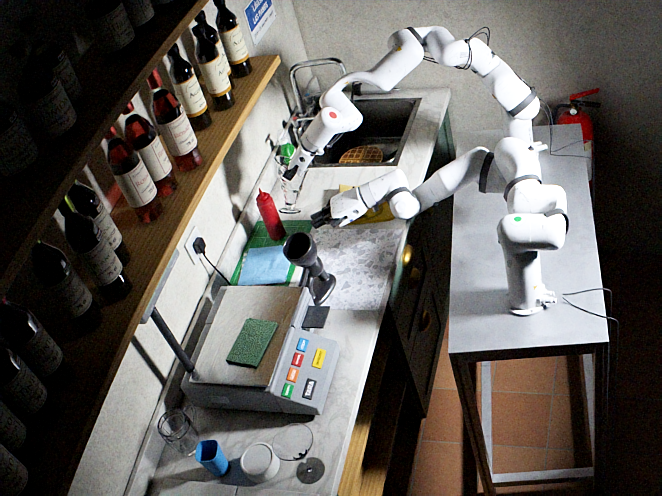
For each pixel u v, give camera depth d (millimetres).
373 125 2904
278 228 2358
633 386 3132
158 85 1531
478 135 2637
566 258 2288
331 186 2535
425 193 2278
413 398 2792
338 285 2273
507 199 2025
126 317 1472
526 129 2424
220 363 1957
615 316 3336
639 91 2803
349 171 2575
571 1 2502
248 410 2030
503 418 3062
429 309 2910
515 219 1939
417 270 2606
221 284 2248
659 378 3151
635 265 3501
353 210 2198
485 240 2340
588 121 2809
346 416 2012
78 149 1241
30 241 1124
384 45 2690
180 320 2056
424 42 2131
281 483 1902
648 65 2702
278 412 2024
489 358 2139
